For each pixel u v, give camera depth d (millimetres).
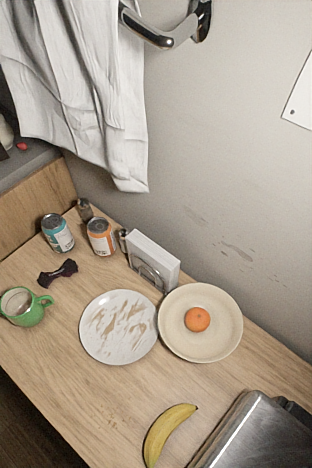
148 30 312
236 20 313
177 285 763
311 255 458
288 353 683
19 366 668
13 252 899
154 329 697
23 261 802
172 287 739
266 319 697
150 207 699
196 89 387
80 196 961
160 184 605
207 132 428
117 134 448
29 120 558
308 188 379
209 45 341
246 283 646
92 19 339
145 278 773
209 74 361
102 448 591
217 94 372
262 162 400
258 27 304
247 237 535
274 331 711
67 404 631
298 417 531
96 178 787
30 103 537
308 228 425
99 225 720
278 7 291
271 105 336
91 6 332
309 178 368
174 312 709
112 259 806
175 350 634
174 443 596
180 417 592
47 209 901
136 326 709
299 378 656
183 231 673
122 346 686
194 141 458
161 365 670
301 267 493
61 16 386
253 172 423
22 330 709
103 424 612
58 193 895
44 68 433
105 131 463
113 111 414
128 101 442
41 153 777
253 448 487
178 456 584
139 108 449
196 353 661
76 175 863
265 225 483
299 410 537
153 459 554
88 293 756
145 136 490
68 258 797
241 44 319
